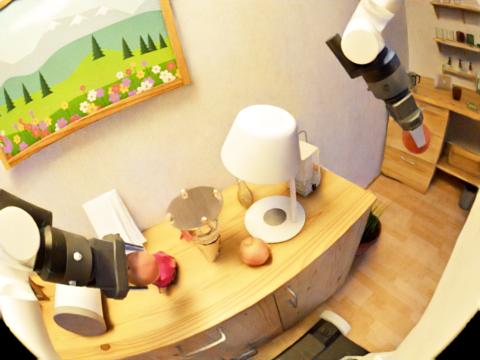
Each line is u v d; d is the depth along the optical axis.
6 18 0.250
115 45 0.465
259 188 0.778
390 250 1.081
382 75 0.310
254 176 0.432
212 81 0.655
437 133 1.061
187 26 0.557
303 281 0.535
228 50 0.646
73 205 0.534
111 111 0.509
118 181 0.598
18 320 0.068
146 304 0.426
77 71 0.434
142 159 0.619
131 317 0.386
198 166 0.729
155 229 0.687
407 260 0.954
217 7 0.578
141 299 0.440
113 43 0.460
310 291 0.632
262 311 0.483
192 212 0.451
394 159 1.500
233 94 0.708
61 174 0.493
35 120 0.402
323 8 0.782
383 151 1.616
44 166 0.456
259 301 0.417
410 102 0.312
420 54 1.338
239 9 0.613
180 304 0.425
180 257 0.566
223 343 0.477
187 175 0.718
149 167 0.639
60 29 0.368
